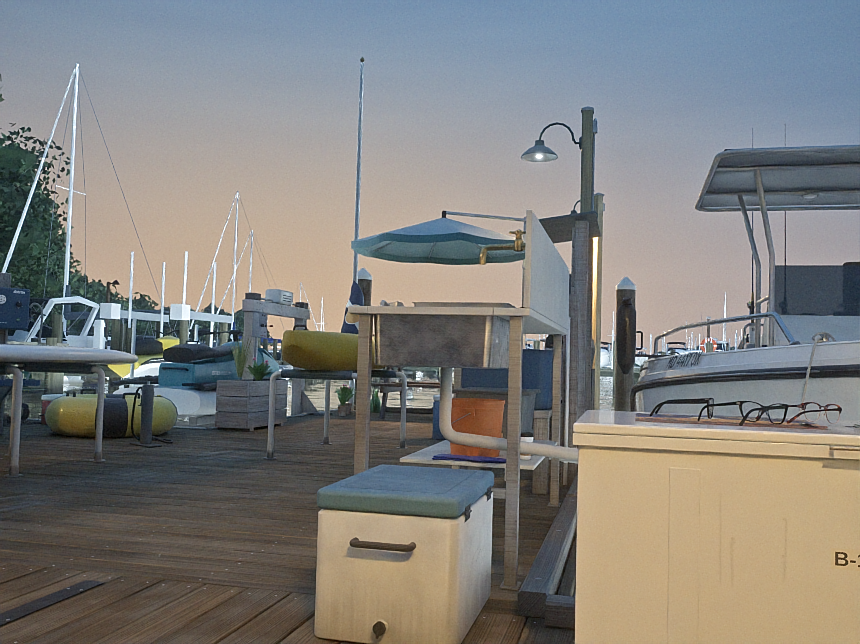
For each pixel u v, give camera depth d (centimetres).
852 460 161.3
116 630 214.8
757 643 163.5
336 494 211.2
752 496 165.2
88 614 226.6
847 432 167.5
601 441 171.8
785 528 163.4
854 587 159.9
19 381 468.0
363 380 280.2
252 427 782.4
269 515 372.9
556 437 421.3
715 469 167.2
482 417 339.8
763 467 165.0
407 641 204.6
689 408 419.4
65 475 474.2
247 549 306.7
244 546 311.4
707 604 166.1
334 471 522.4
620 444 170.8
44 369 550.8
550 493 420.5
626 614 169.7
